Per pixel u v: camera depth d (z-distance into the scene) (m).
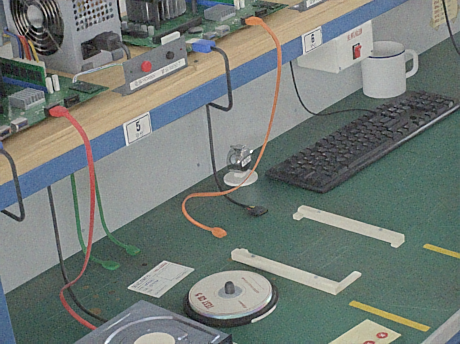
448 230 1.759
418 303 1.581
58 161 1.348
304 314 1.588
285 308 1.607
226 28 1.564
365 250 1.731
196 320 1.595
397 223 1.798
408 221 1.800
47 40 1.640
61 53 1.521
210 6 1.696
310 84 2.206
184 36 1.579
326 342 1.519
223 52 1.495
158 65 1.456
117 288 1.707
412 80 2.346
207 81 1.520
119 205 1.877
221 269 1.726
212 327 1.583
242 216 1.877
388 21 2.367
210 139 1.961
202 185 1.999
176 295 1.671
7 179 1.293
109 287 1.712
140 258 1.784
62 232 1.793
